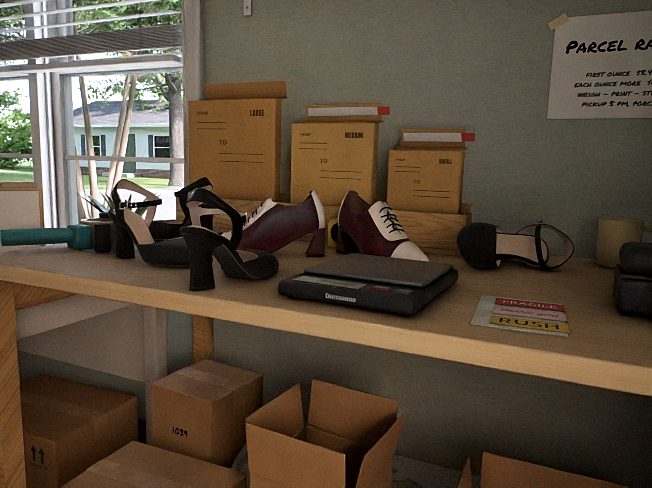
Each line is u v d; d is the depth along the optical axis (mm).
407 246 996
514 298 786
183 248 936
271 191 1339
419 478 1292
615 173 1161
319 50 1415
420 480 1284
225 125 1372
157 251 932
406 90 1330
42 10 1892
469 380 1356
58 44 1763
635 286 691
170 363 1780
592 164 1177
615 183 1163
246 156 1357
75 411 1560
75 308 1354
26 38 1901
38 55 1808
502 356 581
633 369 529
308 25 1419
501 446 1343
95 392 1690
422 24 1294
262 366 1623
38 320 1261
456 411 1381
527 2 1191
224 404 1264
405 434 1450
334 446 1104
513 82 1224
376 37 1346
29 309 1237
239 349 1651
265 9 1467
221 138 1382
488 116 1256
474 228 975
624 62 1126
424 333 616
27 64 1916
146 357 1637
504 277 935
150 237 996
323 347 1524
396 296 672
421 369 1407
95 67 1735
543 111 1205
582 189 1192
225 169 1389
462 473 961
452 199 1151
